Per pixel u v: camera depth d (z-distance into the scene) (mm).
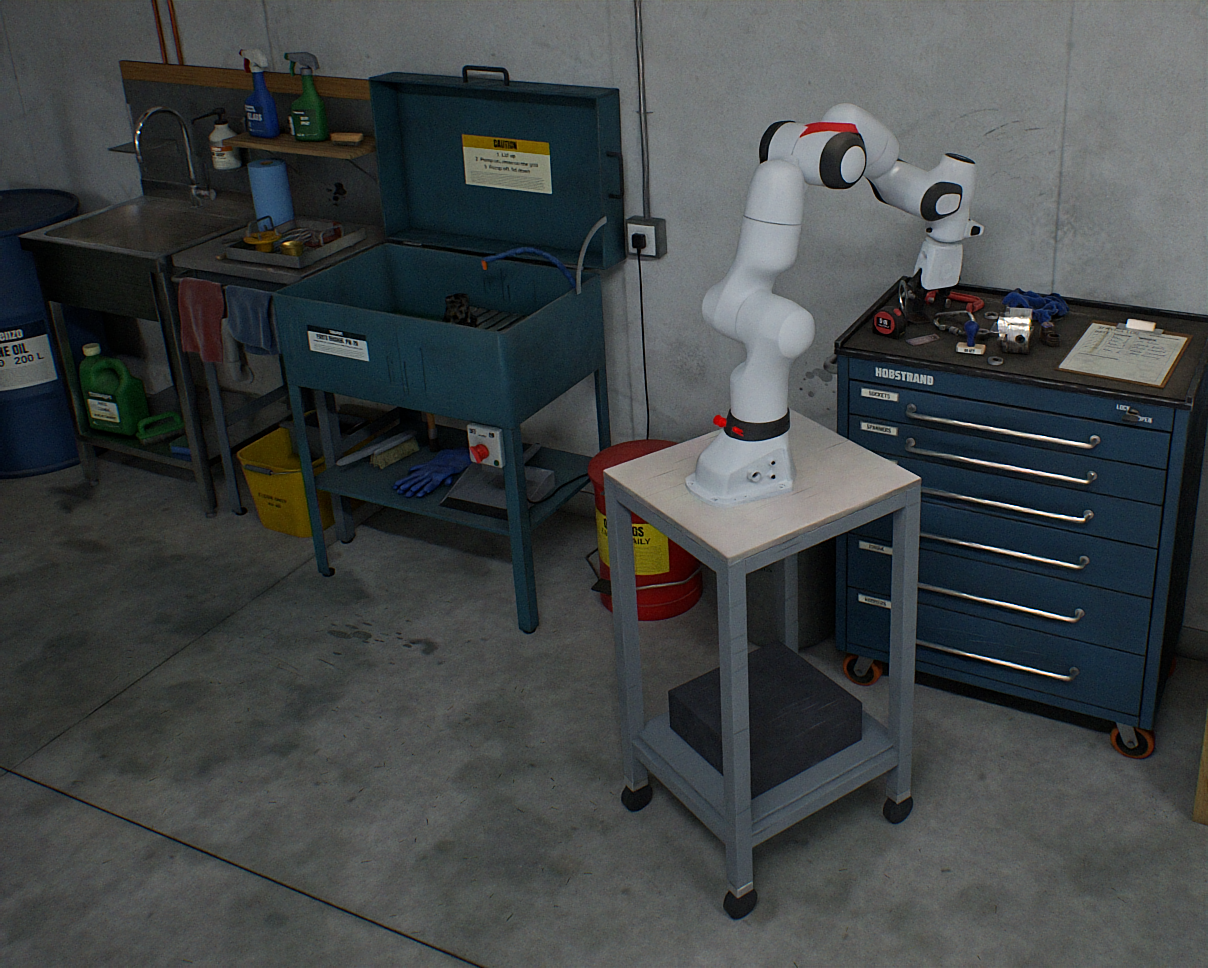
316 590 3806
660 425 3909
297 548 4027
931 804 2932
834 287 3488
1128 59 2955
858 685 3333
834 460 2643
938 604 3066
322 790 3026
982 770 3030
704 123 3487
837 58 3259
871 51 3213
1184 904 2651
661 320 3773
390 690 3364
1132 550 2800
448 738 3184
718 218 3571
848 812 2916
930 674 3367
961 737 3139
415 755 3130
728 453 2501
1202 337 2937
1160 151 2995
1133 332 2959
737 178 3501
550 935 2619
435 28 3762
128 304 3987
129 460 4609
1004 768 3035
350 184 4086
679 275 3692
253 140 3965
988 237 3249
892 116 3249
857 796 2962
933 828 2864
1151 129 2986
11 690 3405
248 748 3169
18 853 2866
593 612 3666
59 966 2580
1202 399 2875
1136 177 3039
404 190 3982
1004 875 2734
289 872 2794
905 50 3175
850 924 2626
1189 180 2989
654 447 3642
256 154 4218
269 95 3957
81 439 4365
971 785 2985
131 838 2899
